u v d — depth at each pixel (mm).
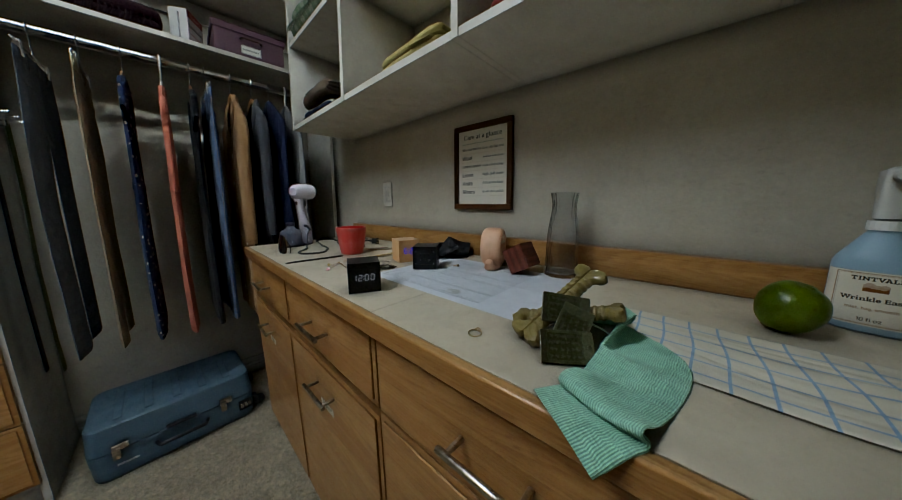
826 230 426
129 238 1247
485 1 581
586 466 189
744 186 488
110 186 1187
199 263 1453
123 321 968
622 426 196
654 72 560
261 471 1035
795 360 286
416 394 386
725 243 515
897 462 170
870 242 337
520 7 445
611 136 632
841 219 414
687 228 554
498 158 844
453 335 368
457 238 971
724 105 493
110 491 940
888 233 326
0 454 802
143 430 1031
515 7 445
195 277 1445
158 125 1283
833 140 411
